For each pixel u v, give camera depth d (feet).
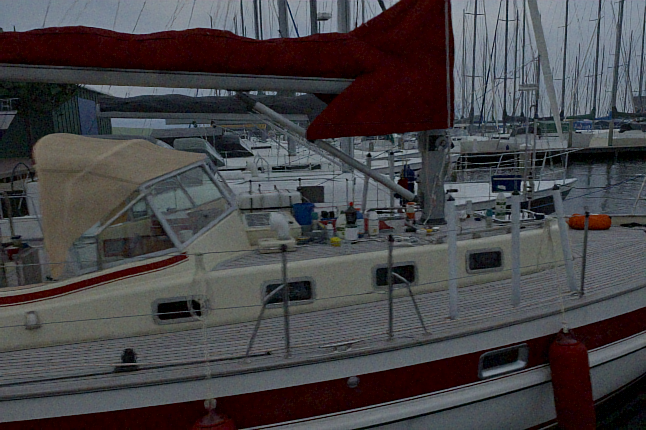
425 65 13.298
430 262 12.045
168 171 11.141
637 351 12.160
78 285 9.950
